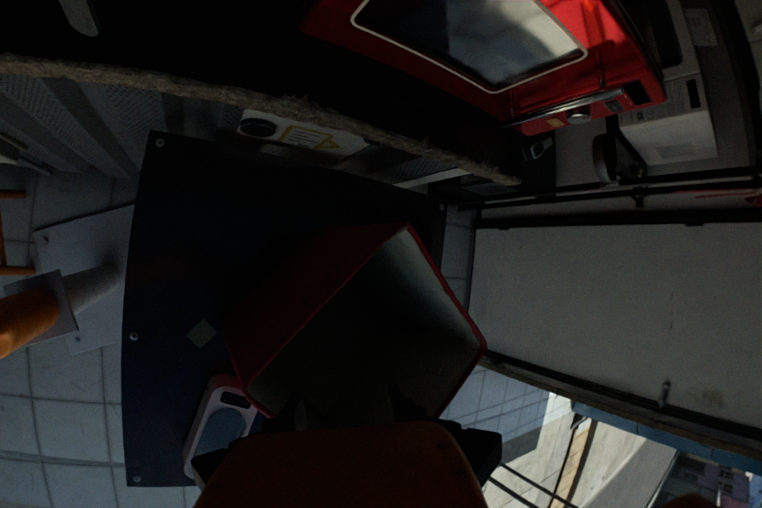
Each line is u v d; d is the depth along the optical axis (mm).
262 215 587
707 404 672
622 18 221
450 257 1808
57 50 244
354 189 671
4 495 797
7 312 352
